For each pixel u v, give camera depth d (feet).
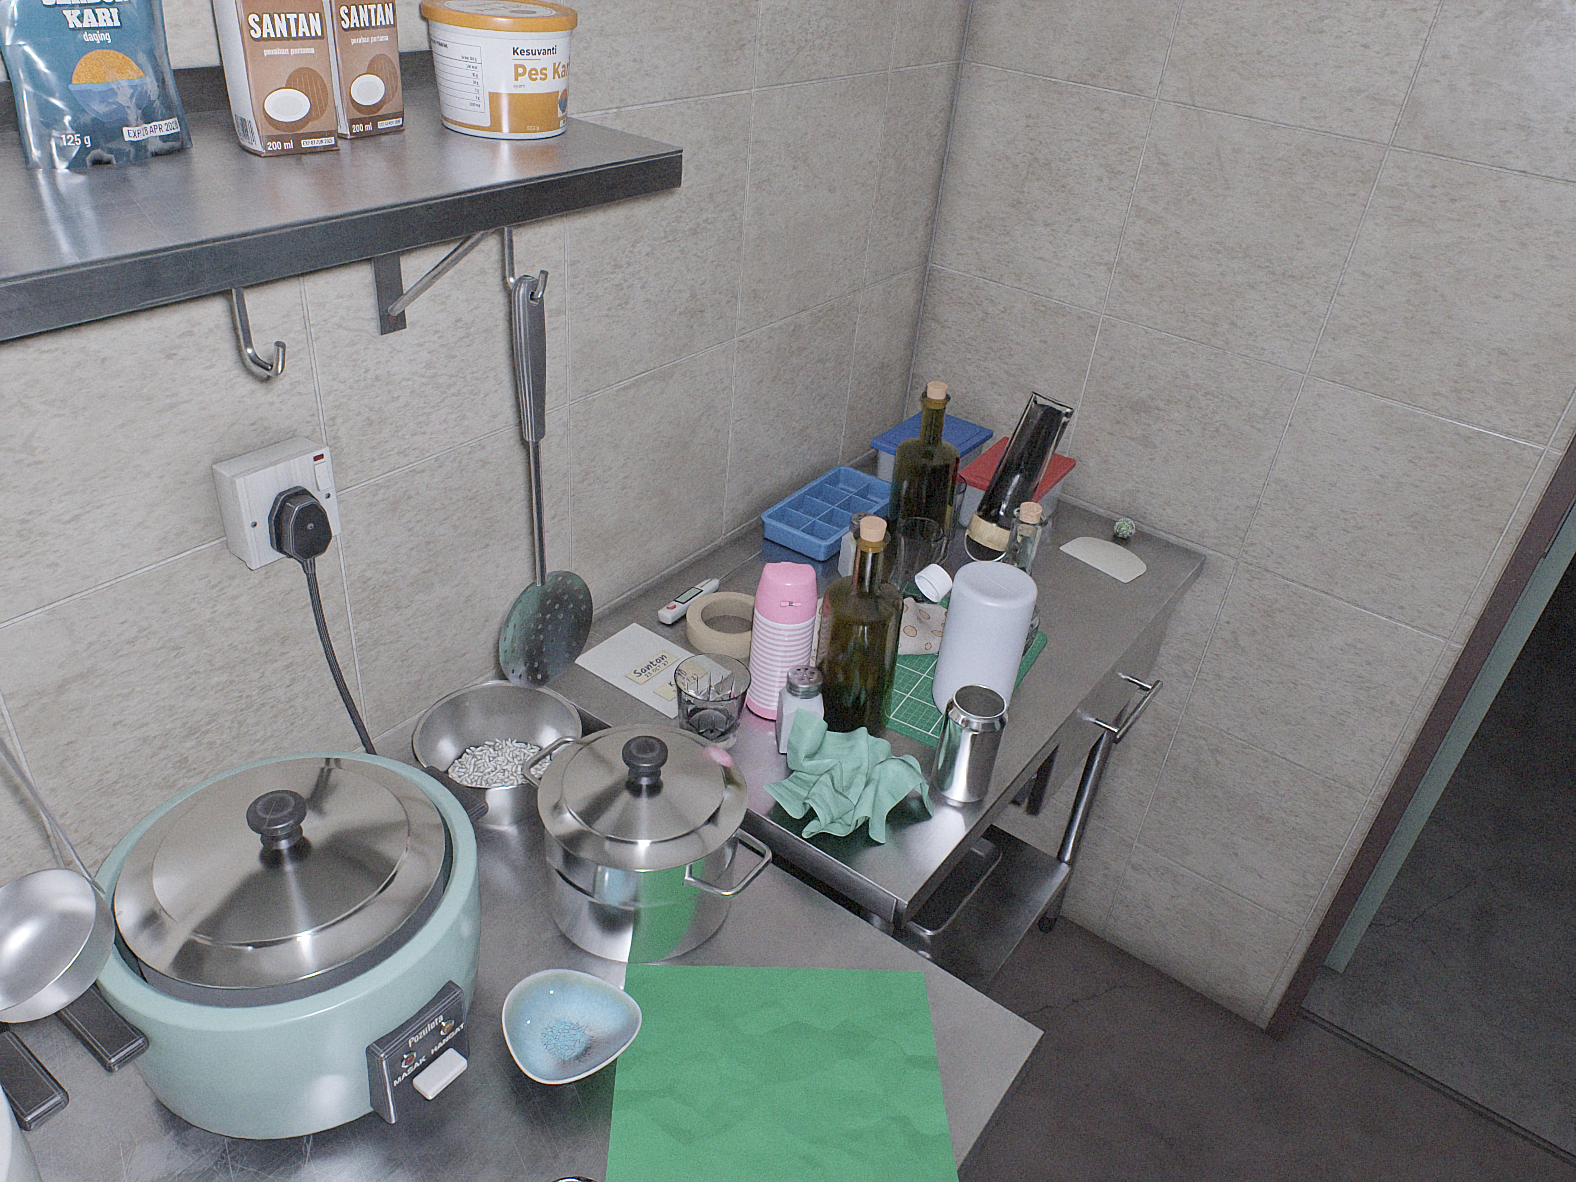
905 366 6.222
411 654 3.956
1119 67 5.029
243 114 2.364
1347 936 6.923
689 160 4.135
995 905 6.446
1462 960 7.288
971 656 3.982
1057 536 5.729
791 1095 3.132
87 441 2.757
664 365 4.491
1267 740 5.924
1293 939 6.321
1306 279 4.927
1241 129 4.842
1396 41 4.398
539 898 3.624
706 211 4.326
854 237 5.269
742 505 5.387
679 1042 3.236
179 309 2.815
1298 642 5.610
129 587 2.996
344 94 2.527
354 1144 2.906
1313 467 5.228
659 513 4.851
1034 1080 6.274
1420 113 4.445
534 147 2.680
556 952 3.457
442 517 3.822
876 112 5.012
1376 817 5.716
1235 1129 6.139
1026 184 5.491
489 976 3.363
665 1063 3.177
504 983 3.348
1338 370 4.998
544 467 4.141
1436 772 6.188
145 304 1.894
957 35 5.317
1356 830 5.832
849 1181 2.944
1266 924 6.387
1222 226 5.042
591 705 4.290
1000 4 5.223
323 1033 2.618
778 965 3.493
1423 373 4.805
